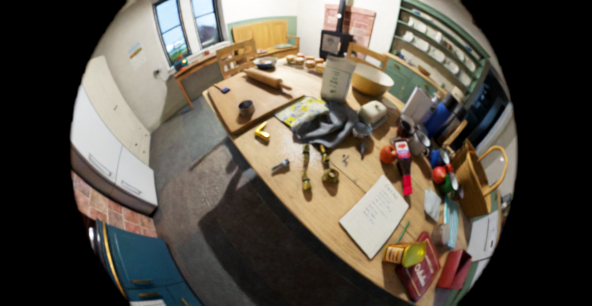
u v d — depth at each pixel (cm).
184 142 140.4
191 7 76.7
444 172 26.8
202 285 52.5
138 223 50.5
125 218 34.8
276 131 45.4
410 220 26.4
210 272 63.2
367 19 123.9
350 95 60.0
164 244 58.5
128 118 81.5
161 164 119.8
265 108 49.3
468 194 17.8
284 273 71.0
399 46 119.9
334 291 59.1
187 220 87.6
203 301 40.4
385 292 47.4
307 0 159.0
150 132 152.8
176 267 53.5
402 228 25.6
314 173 36.8
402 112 51.8
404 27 86.9
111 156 33.2
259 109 49.1
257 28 182.0
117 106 50.2
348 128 41.3
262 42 215.4
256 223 94.0
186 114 175.5
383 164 38.0
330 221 29.3
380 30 125.7
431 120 39.3
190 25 105.5
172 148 134.9
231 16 133.1
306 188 32.3
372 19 117.0
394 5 67.4
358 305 45.5
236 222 93.2
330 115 46.5
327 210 30.9
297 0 169.3
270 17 178.4
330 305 50.4
